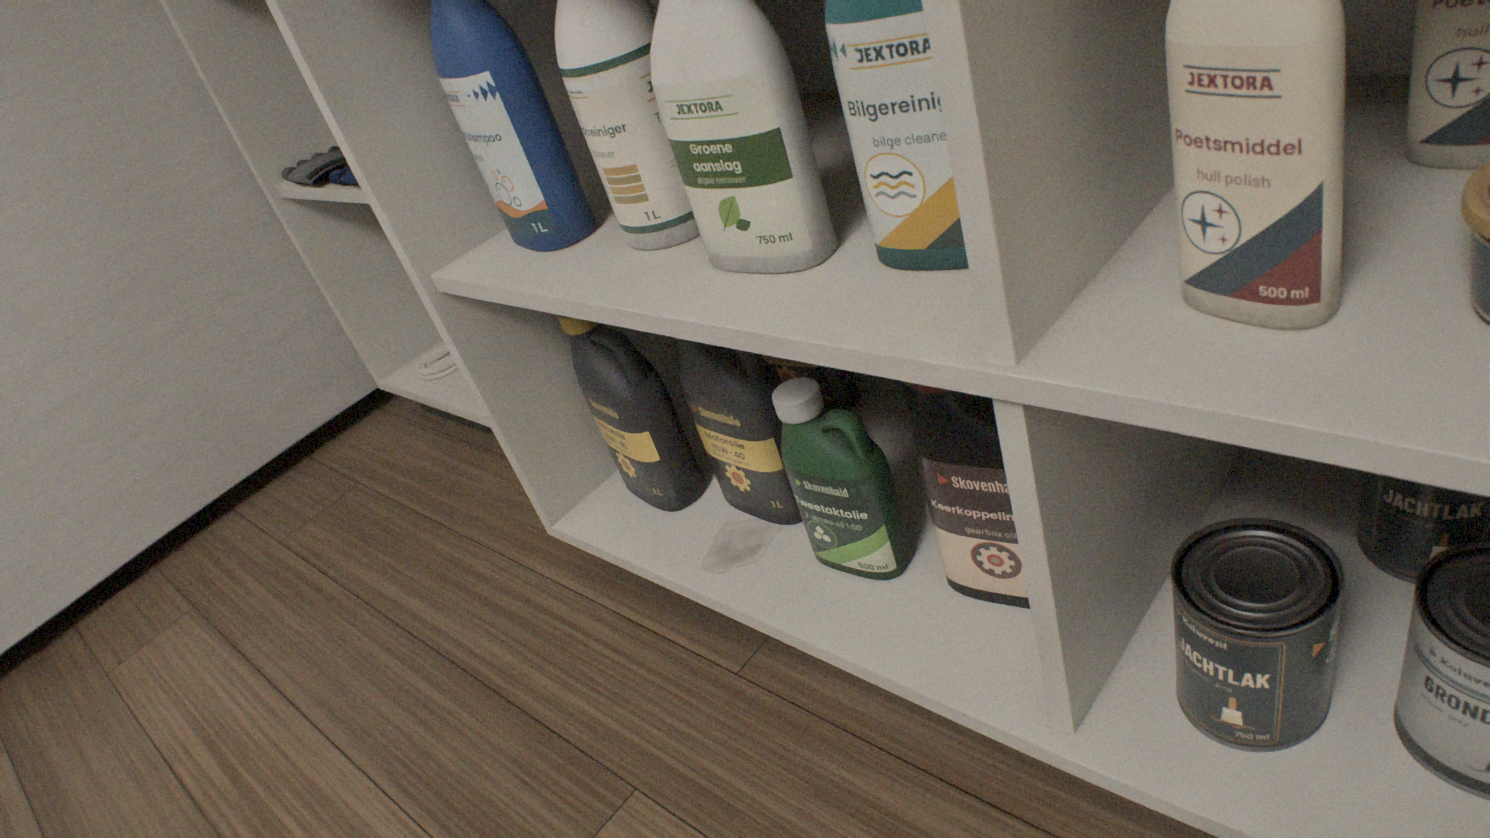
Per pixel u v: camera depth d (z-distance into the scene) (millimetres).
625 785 848
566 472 1049
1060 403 482
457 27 752
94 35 1211
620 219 778
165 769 1039
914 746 794
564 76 719
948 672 736
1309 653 556
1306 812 566
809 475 796
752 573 891
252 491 1526
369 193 840
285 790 962
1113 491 629
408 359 1539
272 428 1492
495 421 971
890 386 1077
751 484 919
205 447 1424
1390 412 390
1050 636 615
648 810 819
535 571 1138
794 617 830
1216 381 441
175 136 1311
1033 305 498
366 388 1592
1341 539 724
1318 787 576
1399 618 652
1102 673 680
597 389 947
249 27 1272
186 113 1316
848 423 758
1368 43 647
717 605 881
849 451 771
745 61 588
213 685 1140
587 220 845
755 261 674
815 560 880
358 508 1383
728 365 858
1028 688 704
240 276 1415
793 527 927
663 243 770
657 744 874
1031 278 491
